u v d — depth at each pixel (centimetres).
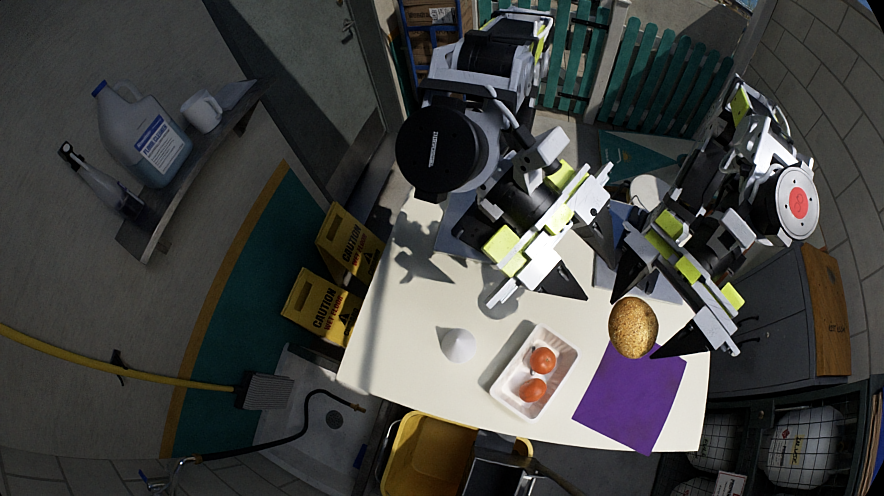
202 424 74.3
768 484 32.2
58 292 27.1
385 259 66.0
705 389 40.9
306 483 93.1
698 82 123.9
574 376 49.1
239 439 93.9
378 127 201.7
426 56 153.7
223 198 79.4
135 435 44.7
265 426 106.3
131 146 34.4
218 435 81.8
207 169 70.3
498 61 21.7
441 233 65.9
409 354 55.6
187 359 70.2
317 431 120.5
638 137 172.6
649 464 93.3
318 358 119.0
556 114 209.0
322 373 134.8
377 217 180.9
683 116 152.9
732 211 15.0
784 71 56.9
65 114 22.2
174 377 64.3
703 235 20.9
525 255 25.8
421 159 19.2
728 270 19.5
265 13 79.5
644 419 41.8
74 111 24.3
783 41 48.8
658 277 53.8
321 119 139.2
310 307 106.8
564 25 139.7
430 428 113.5
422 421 112.1
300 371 132.6
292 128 120.7
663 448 37.8
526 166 20.7
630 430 41.5
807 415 27.1
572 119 204.7
